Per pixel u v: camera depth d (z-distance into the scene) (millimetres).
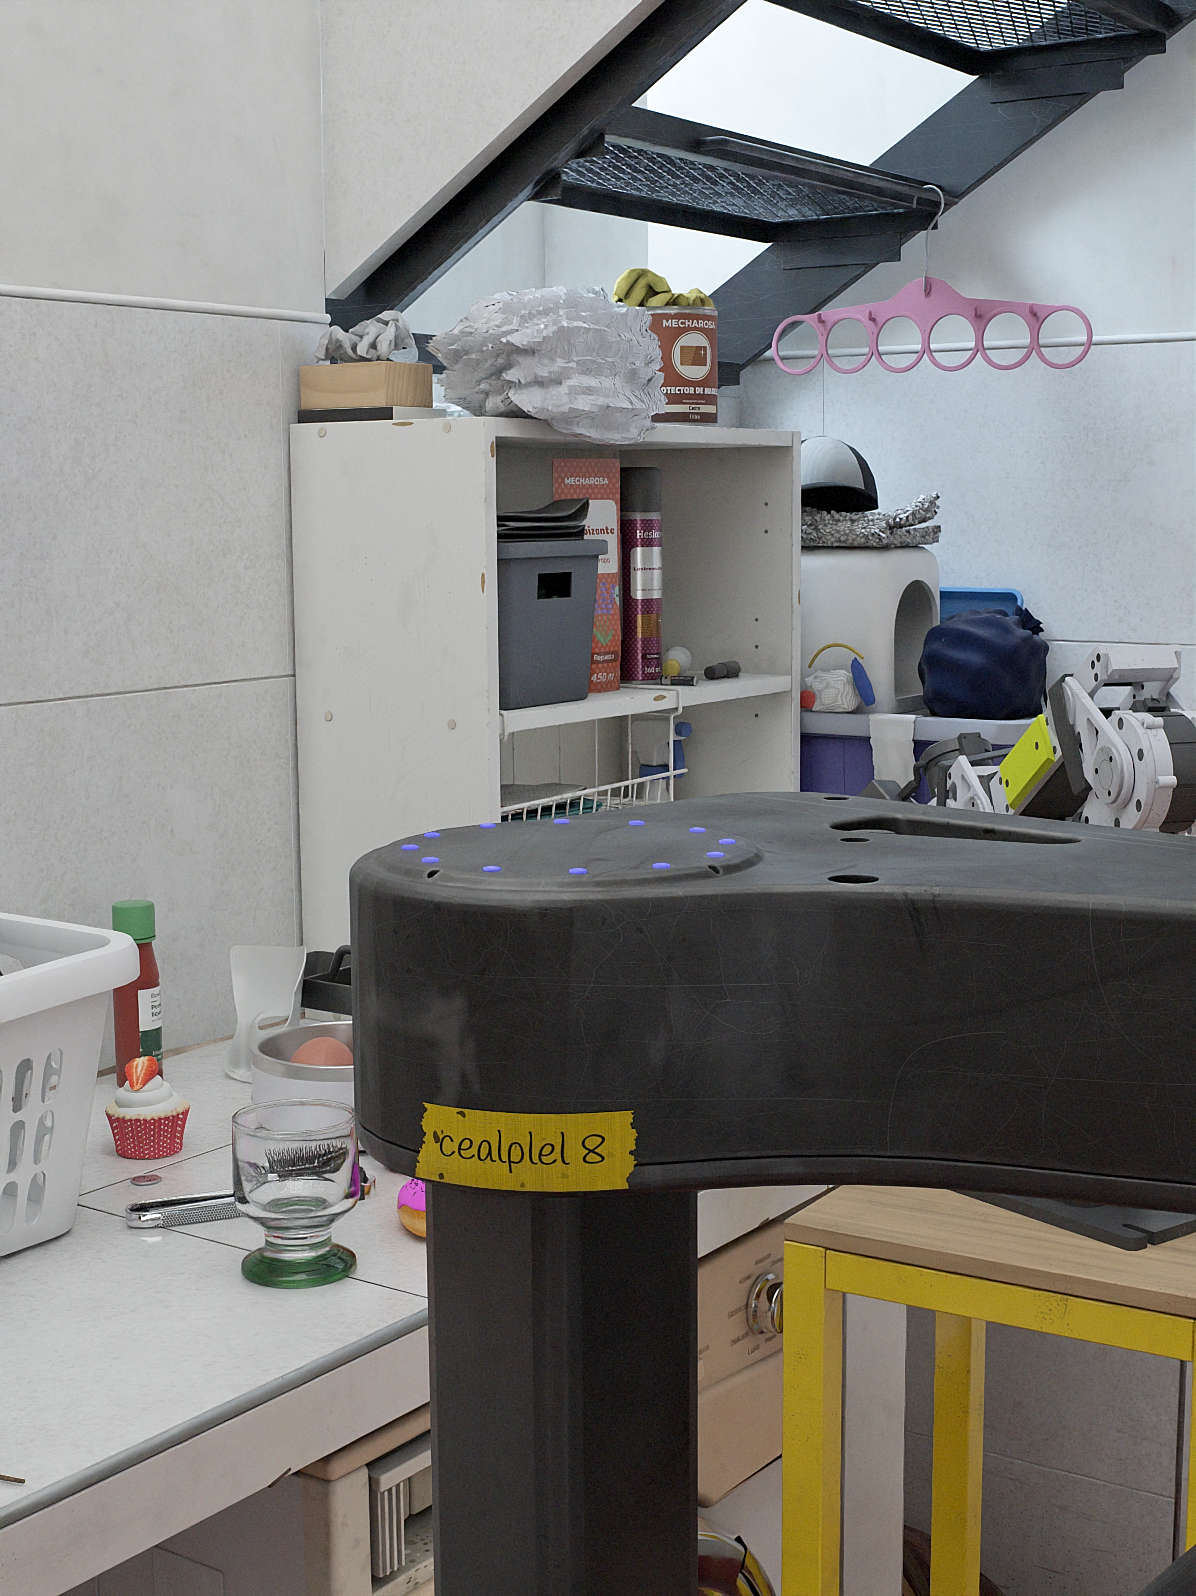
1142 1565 2751
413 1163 355
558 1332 365
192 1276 1508
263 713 2192
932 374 2729
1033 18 2603
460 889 345
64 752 1981
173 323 2052
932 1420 2906
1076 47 2525
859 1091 349
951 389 2717
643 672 2420
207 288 2093
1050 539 2665
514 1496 375
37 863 1964
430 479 2088
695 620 2622
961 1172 347
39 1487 1180
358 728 2178
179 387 2065
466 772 2104
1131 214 2563
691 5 1993
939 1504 1890
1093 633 2647
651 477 2397
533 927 340
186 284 2070
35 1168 1548
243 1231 1602
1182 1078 332
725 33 2848
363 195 2186
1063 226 2613
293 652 2222
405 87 2139
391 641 2140
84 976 1525
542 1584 373
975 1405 1875
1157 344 2558
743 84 2841
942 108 2636
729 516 2578
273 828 2216
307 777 2225
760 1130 349
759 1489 1895
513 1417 373
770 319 2808
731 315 2840
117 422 2004
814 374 2826
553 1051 342
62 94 1928
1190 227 2524
